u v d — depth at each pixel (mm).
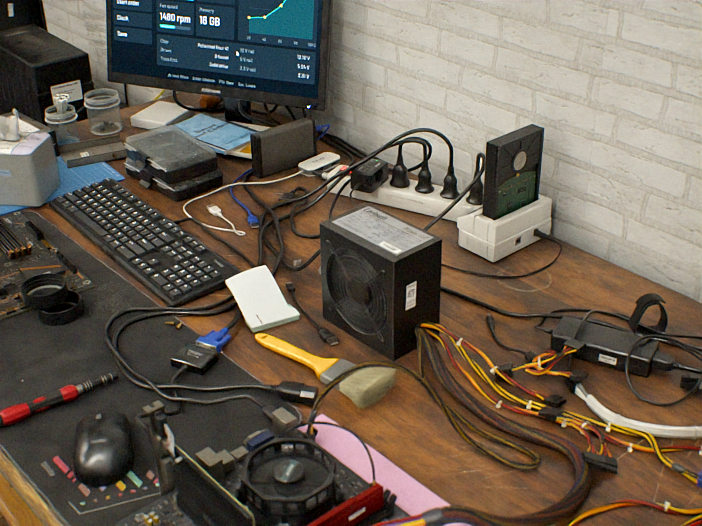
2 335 1338
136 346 1310
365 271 1267
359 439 1018
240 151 1819
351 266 1286
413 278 1239
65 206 1642
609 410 1184
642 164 1402
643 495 1059
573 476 1086
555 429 1155
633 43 1344
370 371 1233
